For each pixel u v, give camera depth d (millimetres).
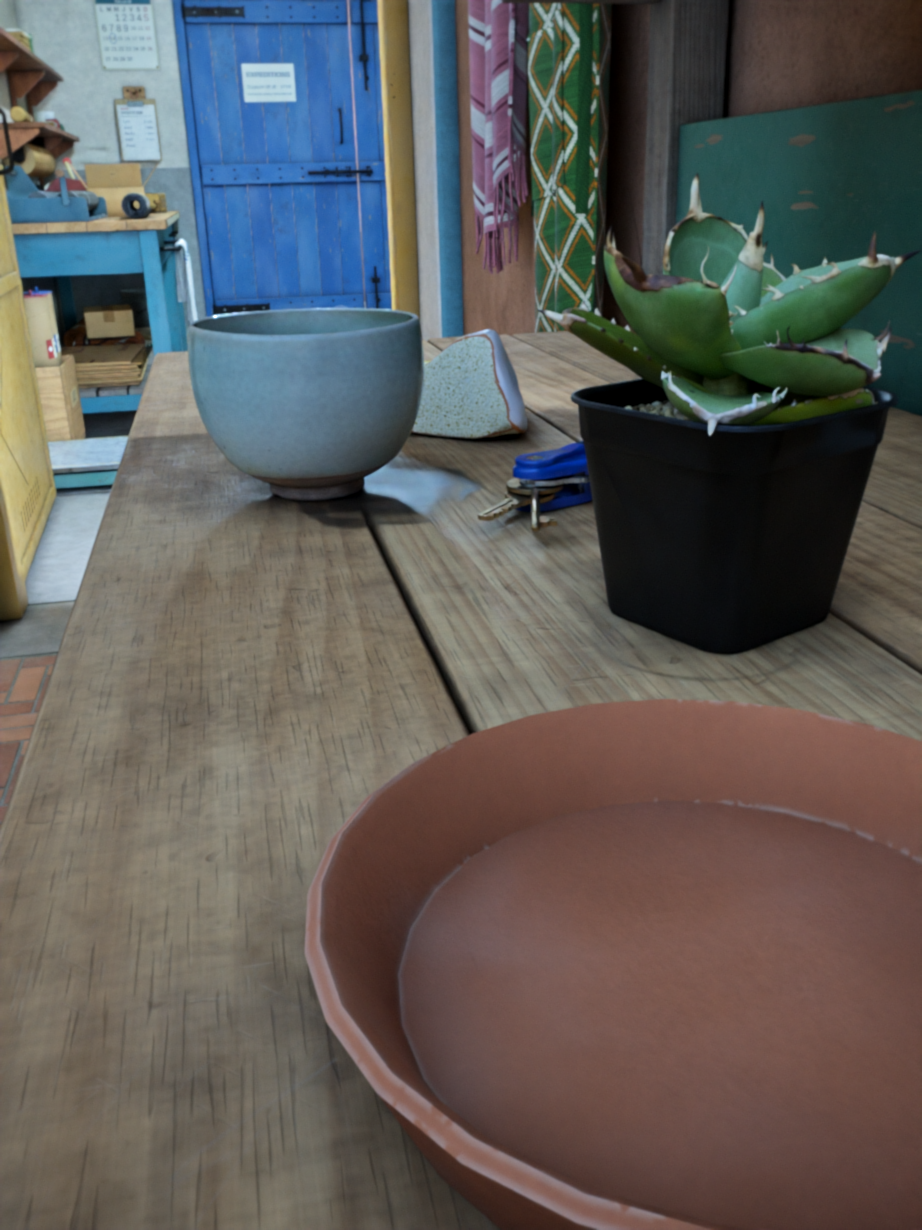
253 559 473
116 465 3751
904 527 492
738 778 265
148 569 463
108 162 6379
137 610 418
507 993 204
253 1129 185
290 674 359
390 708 334
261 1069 198
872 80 851
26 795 290
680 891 232
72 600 2766
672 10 1037
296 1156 179
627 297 331
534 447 661
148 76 6267
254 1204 171
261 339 494
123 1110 189
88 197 4633
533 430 707
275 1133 184
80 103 6243
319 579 446
